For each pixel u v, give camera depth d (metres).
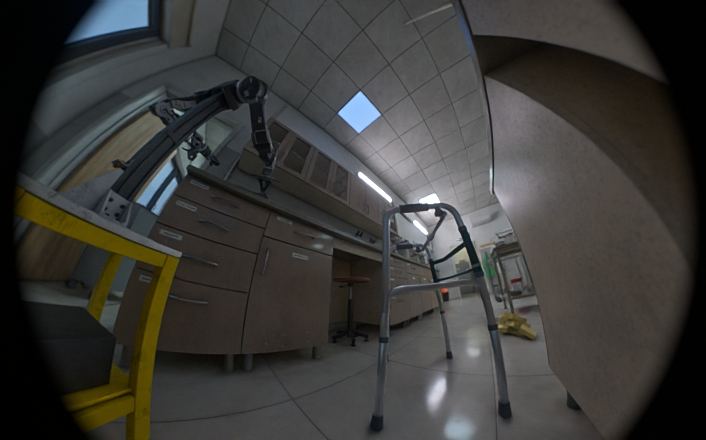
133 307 0.199
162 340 0.235
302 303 0.731
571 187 0.108
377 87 1.811
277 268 0.700
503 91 0.161
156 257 0.169
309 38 1.160
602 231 0.068
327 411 0.287
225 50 1.033
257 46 1.121
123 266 0.476
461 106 1.886
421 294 1.991
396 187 4.018
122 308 0.169
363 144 2.820
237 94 0.397
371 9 0.877
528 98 0.117
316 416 0.260
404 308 1.506
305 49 1.282
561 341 0.146
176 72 0.670
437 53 1.255
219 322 0.414
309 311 0.742
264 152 0.618
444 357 0.613
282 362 0.576
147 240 0.151
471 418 0.190
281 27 0.981
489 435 0.122
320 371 0.545
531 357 0.334
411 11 0.852
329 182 1.673
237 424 0.163
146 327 0.120
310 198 1.648
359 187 2.154
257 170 1.214
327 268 0.945
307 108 2.100
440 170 3.331
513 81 0.134
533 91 0.109
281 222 0.803
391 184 3.914
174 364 0.260
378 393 0.275
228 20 0.723
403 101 1.985
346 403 0.331
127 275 0.503
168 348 0.239
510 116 0.184
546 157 0.141
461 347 0.690
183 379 0.221
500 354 0.245
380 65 1.512
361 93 1.904
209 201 0.525
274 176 1.305
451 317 1.656
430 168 3.306
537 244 0.254
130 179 0.151
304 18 0.932
